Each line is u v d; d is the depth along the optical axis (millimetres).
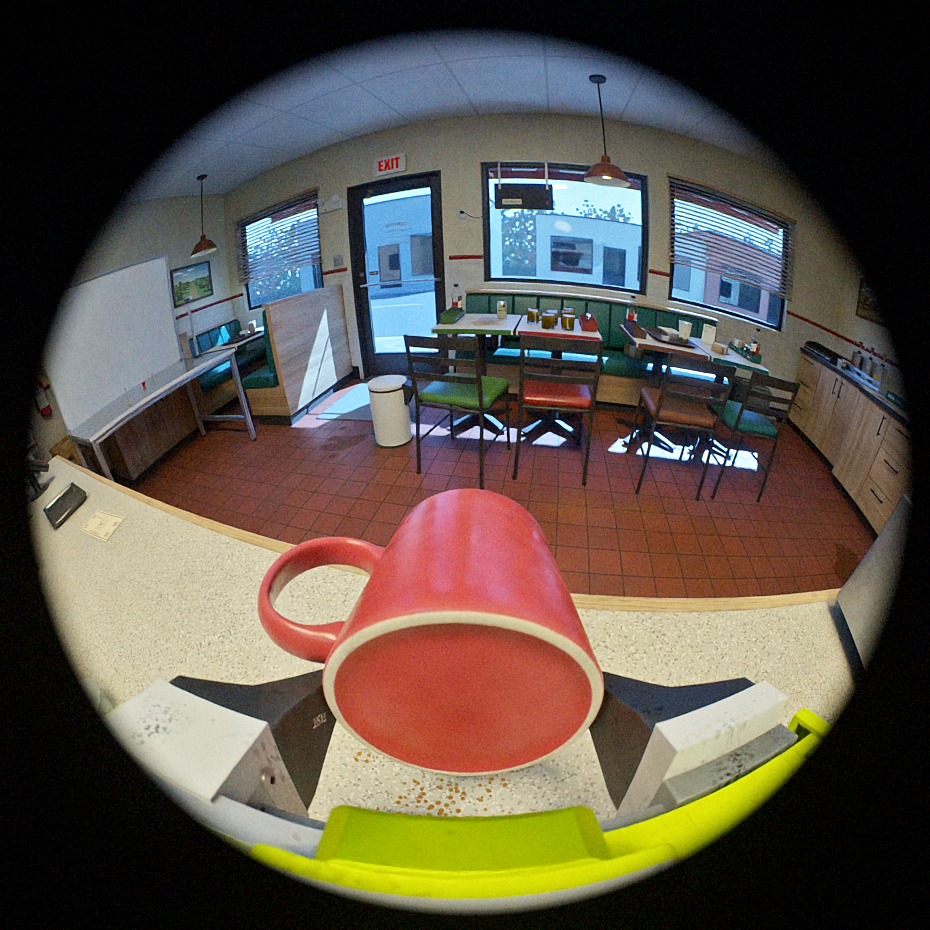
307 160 2238
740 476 1942
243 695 63
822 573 1138
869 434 1250
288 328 2427
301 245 2792
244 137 1353
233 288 3204
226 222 2686
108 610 236
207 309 2955
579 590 1348
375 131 2031
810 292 1855
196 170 1512
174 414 2409
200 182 1806
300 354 2651
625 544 1543
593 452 2232
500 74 1137
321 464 2205
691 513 1683
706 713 52
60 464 591
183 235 2186
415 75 1115
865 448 1301
